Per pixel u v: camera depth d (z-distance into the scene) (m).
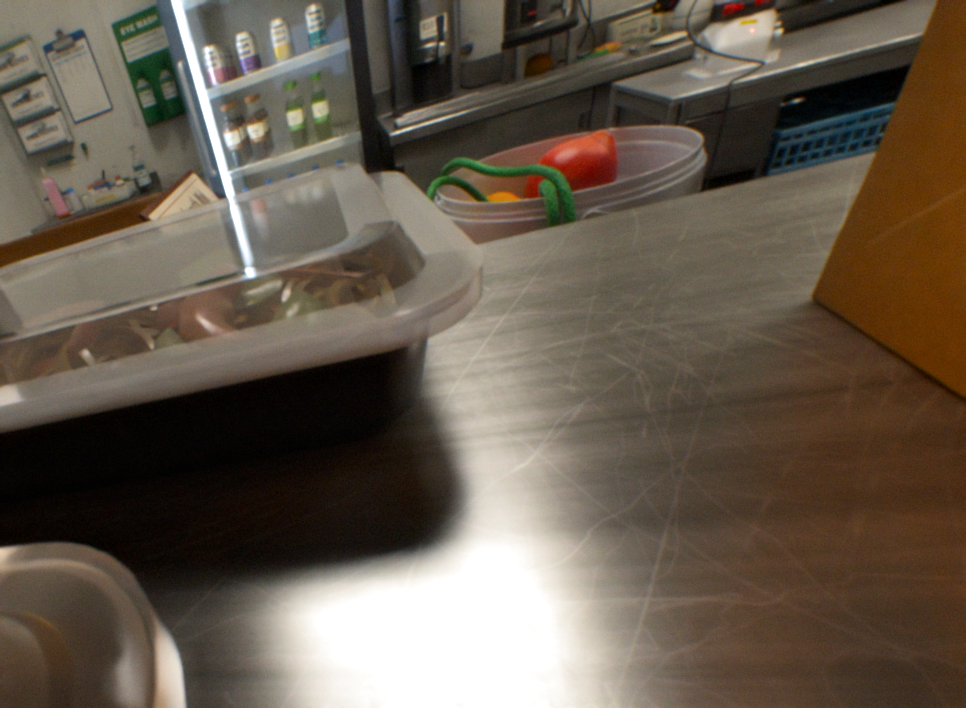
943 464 0.097
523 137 1.702
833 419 0.112
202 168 2.431
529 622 0.096
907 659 0.075
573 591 0.098
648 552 0.100
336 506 0.135
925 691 0.072
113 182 2.526
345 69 2.053
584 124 1.657
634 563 0.099
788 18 1.425
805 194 0.198
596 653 0.088
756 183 0.218
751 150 1.644
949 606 0.079
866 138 1.619
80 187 2.563
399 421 0.157
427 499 0.128
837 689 0.075
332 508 0.135
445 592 0.106
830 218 0.179
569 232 0.234
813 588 0.086
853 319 0.132
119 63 2.204
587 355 0.156
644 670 0.084
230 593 0.122
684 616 0.089
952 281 0.107
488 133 1.708
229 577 0.126
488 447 0.136
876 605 0.082
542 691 0.086
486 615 0.099
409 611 0.104
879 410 0.111
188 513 0.150
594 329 0.166
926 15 1.094
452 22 1.691
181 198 0.466
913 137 0.114
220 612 0.118
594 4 1.891
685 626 0.087
